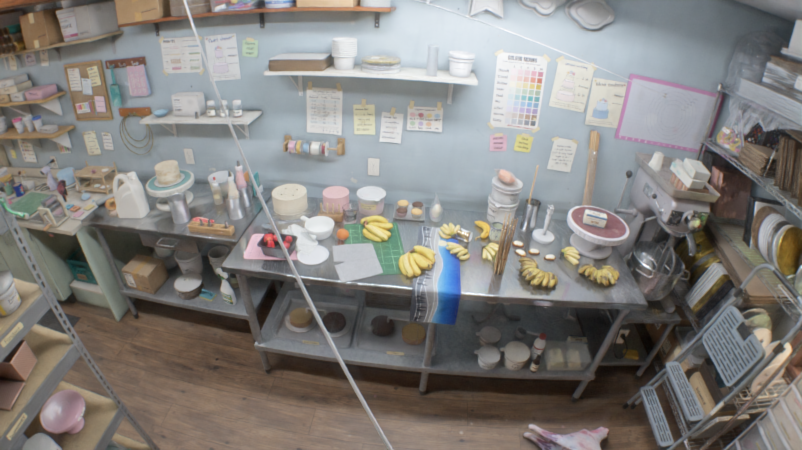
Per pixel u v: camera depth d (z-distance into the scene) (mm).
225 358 2441
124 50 2111
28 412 954
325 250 1988
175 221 2128
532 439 2006
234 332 2644
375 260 1942
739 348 1453
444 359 2203
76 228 2121
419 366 2155
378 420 2152
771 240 1458
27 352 1057
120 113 2346
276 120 2311
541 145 2230
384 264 1926
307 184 2530
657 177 1866
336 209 2290
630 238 2256
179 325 2639
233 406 2140
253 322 2103
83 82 2229
